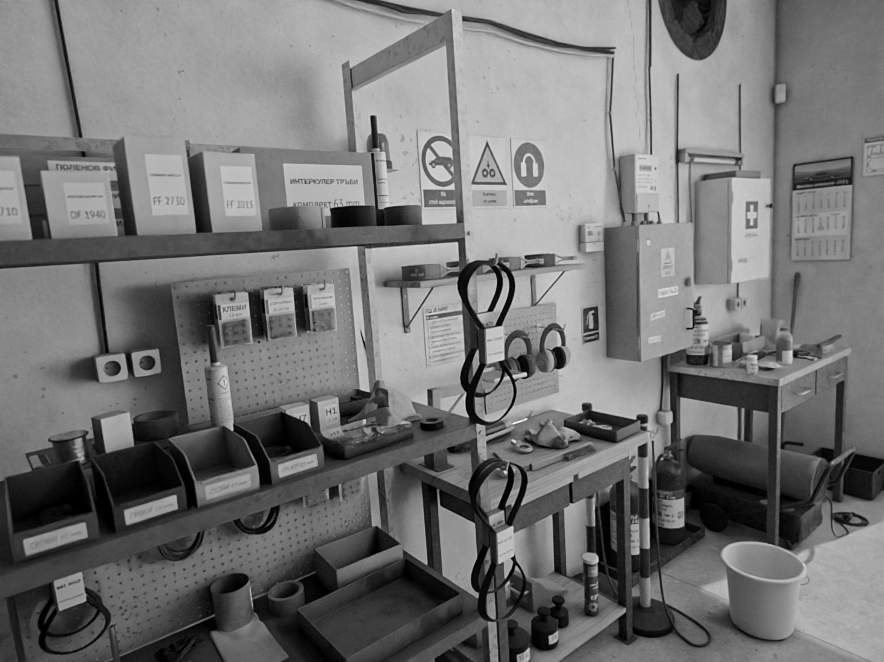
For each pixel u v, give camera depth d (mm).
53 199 937
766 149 3667
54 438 1180
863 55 3301
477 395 1450
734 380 2857
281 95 1716
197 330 1540
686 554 2898
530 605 2290
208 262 1623
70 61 1392
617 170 2739
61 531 960
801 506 2750
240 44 1633
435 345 2141
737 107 3400
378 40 1903
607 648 2278
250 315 1625
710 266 3166
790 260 3750
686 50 3019
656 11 2837
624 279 2659
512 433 2279
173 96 1537
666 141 2973
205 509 1085
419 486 2146
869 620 2335
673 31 2934
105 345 1472
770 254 3813
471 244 1432
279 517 1725
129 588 1483
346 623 1554
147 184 1015
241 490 1144
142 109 1494
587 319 2678
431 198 2079
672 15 2918
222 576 1630
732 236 3062
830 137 3482
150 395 1556
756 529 2960
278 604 1605
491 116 2229
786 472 2876
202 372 1556
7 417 1368
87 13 1406
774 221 3792
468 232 1419
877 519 3109
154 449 1225
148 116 1504
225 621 1546
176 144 1040
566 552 2715
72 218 953
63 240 912
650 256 2634
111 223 986
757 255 3257
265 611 1638
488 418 2338
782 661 2149
